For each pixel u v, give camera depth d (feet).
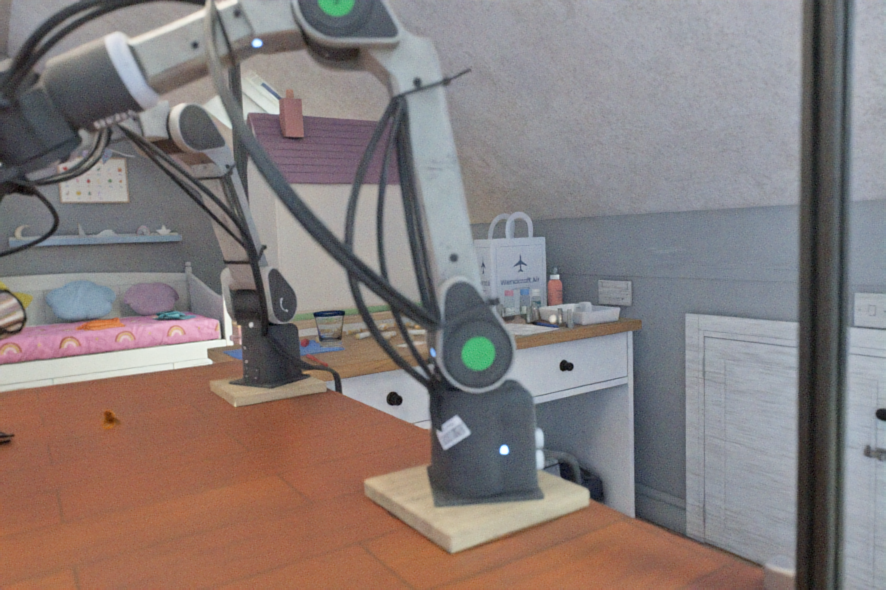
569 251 8.503
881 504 5.651
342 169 7.139
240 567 1.575
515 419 1.802
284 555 1.626
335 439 2.551
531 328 6.549
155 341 13.686
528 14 5.648
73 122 1.646
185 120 2.742
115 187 15.985
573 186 7.736
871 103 4.734
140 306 15.778
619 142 6.575
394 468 2.206
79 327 13.539
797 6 4.362
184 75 1.681
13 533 1.815
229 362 4.285
